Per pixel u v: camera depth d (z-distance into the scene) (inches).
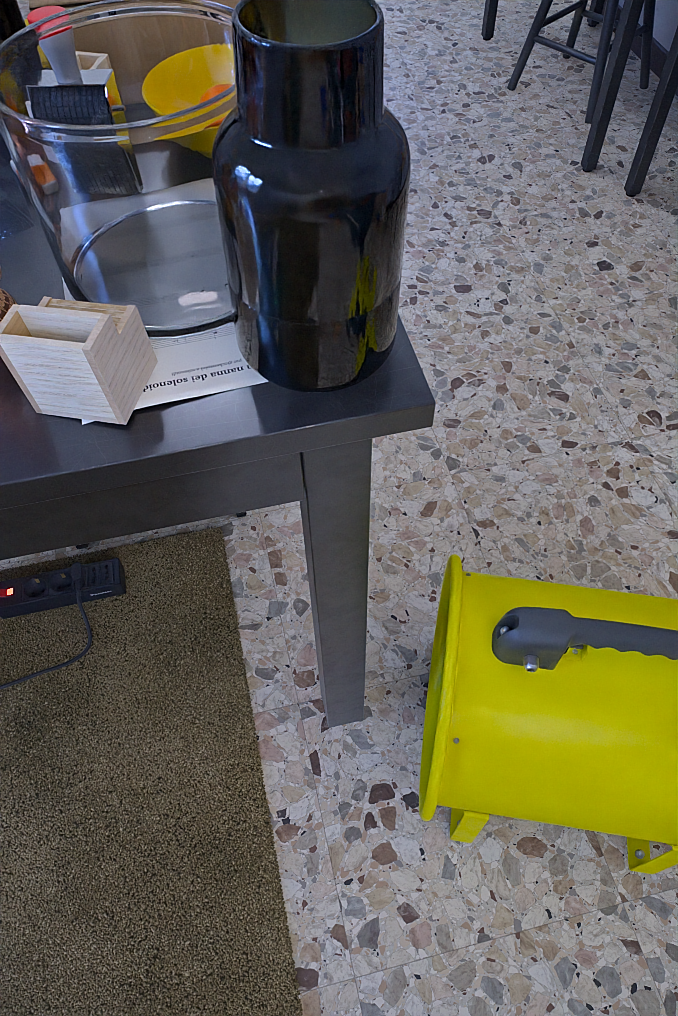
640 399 62.91
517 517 56.18
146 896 41.36
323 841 43.29
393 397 22.58
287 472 23.94
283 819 44.02
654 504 56.65
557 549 54.49
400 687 48.60
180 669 49.13
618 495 57.20
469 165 83.94
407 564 53.97
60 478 21.28
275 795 44.82
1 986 39.05
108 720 47.19
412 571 53.62
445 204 79.67
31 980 39.20
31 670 49.27
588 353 66.21
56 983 39.11
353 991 39.04
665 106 71.69
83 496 22.54
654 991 38.82
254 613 51.89
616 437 60.55
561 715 32.52
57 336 21.05
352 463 24.29
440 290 71.52
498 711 32.79
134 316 21.45
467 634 34.07
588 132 87.55
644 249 74.64
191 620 51.19
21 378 21.12
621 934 40.33
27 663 49.55
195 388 22.85
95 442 21.75
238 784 44.81
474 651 33.62
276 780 45.33
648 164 76.75
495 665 33.29
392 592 52.66
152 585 52.83
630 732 32.18
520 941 40.22
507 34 102.57
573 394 63.38
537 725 32.59
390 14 106.85
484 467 58.99
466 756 33.19
